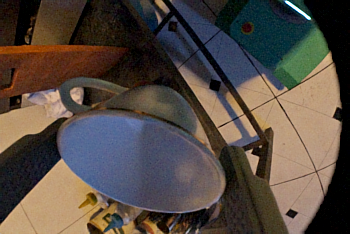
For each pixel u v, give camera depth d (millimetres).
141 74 474
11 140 712
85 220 747
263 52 583
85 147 111
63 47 323
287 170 827
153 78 453
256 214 55
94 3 513
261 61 596
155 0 1035
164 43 1085
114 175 128
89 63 435
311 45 545
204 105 1034
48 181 733
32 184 78
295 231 845
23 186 73
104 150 126
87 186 831
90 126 106
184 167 120
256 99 846
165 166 131
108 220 652
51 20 480
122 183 128
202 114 406
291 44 518
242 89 877
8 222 562
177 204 112
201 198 98
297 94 722
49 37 534
